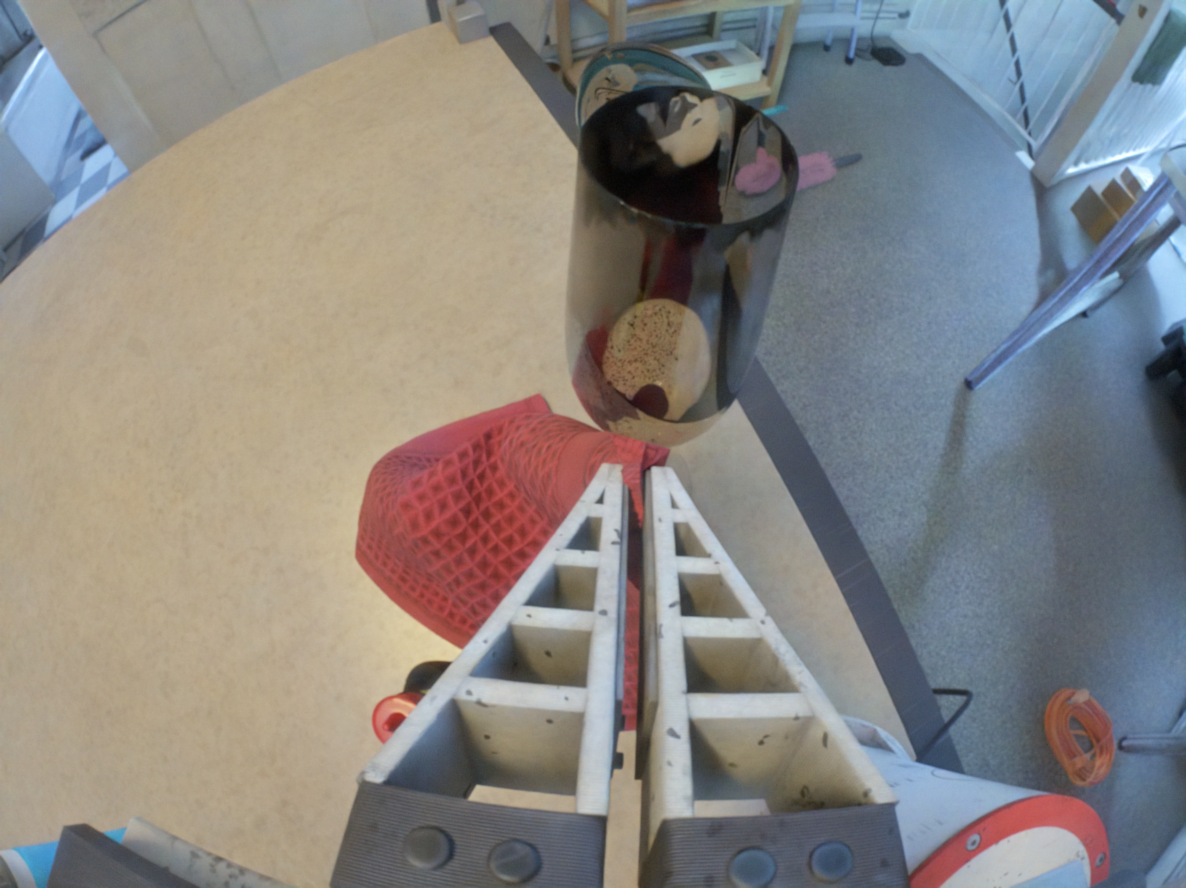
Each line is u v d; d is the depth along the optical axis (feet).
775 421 1.289
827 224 4.526
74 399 1.325
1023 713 3.172
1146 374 4.108
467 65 1.734
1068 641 3.323
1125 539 3.564
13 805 0.857
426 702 0.191
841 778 0.173
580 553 0.279
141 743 1.007
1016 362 4.108
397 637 1.127
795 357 4.093
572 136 1.595
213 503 1.219
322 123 1.657
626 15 3.414
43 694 1.015
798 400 3.981
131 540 1.183
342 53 3.188
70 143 5.628
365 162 1.572
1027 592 3.476
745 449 1.257
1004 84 7.619
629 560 0.341
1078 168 4.975
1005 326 4.225
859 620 1.139
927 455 3.840
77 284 1.486
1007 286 4.374
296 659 1.105
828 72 5.346
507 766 0.222
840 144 4.896
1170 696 3.031
